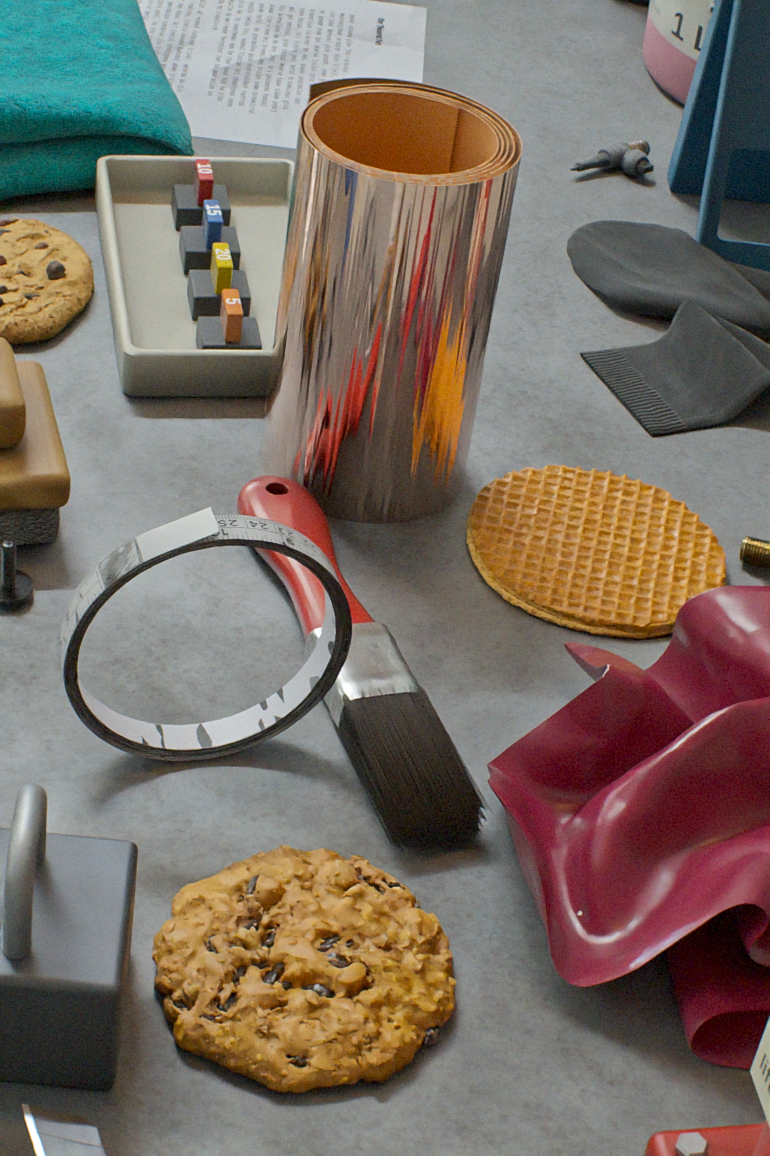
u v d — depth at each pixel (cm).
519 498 90.6
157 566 85.5
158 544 72.2
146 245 102.0
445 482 89.4
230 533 72.6
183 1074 67.5
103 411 92.6
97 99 104.5
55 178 104.1
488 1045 69.7
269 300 99.7
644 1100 68.7
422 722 78.3
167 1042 68.3
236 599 84.6
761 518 92.4
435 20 124.5
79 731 78.2
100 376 94.5
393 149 86.8
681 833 74.8
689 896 71.1
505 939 73.2
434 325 83.9
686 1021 70.1
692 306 100.1
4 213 103.6
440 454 88.1
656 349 100.7
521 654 84.1
